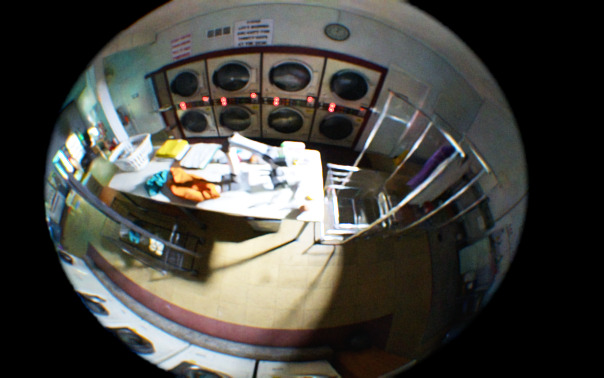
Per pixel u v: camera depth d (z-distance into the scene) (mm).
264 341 851
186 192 983
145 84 1442
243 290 1284
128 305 541
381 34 791
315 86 1811
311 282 1399
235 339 821
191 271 1212
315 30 1002
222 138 2855
